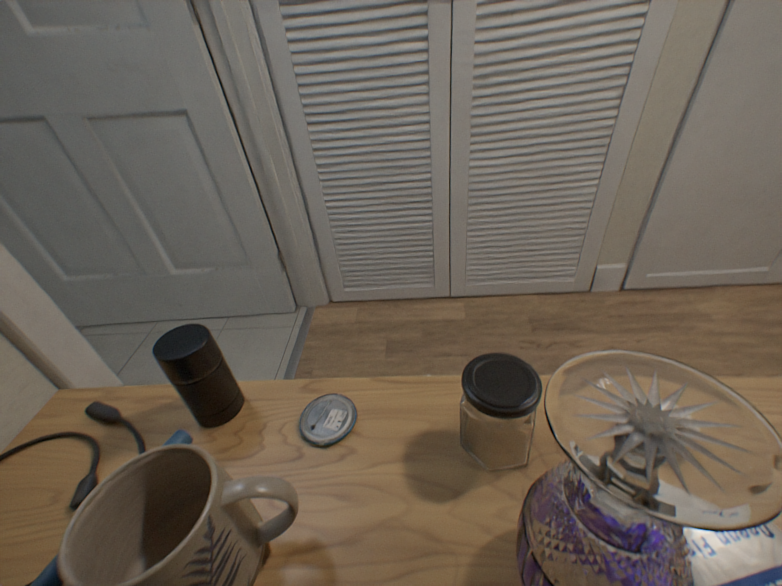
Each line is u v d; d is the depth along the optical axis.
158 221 1.518
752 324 1.482
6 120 1.335
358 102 1.286
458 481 0.355
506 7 1.124
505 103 1.268
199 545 0.260
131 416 0.449
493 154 1.353
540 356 1.454
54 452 0.427
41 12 1.157
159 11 1.131
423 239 1.576
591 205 1.448
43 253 1.624
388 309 1.732
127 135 1.333
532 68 1.211
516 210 1.473
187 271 1.657
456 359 1.480
